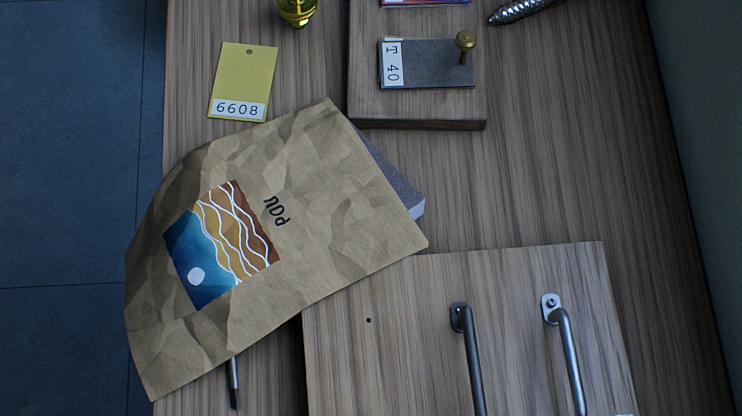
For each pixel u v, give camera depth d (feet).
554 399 2.644
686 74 3.006
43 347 5.443
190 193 2.919
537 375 2.672
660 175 3.056
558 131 3.121
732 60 2.666
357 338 2.712
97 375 5.377
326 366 2.677
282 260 2.813
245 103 3.146
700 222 2.949
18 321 5.506
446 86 3.091
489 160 3.073
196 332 2.787
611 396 2.649
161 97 6.151
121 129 6.048
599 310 2.755
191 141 3.091
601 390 2.656
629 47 3.263
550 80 3.203
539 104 3.163
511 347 2.705
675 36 3.084
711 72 2.813
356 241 2.841
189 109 3.141
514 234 2.964
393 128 3.106
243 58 3.221
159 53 6.293
